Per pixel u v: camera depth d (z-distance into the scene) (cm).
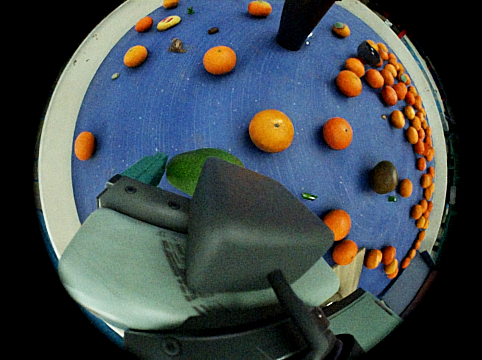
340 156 24.6
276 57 23.1
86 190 19.0
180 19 19.7
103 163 19.8
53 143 10.4
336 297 21.5
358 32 26.9
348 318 12.6
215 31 21.1
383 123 26.5
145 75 20.4
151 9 17.3
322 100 24.1
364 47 18.7
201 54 21.6
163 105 21.2
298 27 15.7
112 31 12.7
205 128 22.1
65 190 15.4
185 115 21.7
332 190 24.5
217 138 22.3
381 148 26.2
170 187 21.7
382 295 30.9
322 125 24.1
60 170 13.8
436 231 25.0
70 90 11.4
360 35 26.9
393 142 27.1
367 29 28.4
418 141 25.5
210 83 22.0
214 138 22.3
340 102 24.6
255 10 19.0
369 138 25.6
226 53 17.3
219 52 17.1
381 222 26.8
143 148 21.0
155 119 21.1
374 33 29.3
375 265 21.5
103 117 19.4
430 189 27.1
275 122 17.6
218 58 17.3
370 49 18.7
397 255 29.7
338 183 24.6
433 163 35.1
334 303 19.5
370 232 26.3
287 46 22.3
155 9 18.4
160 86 21.0
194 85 21.7
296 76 23.5
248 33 22.4
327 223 21.1
